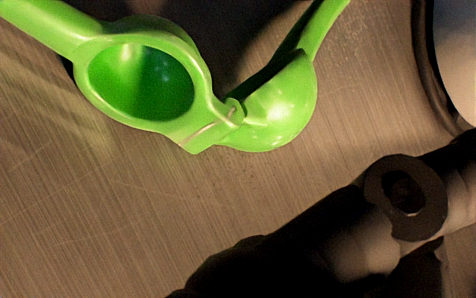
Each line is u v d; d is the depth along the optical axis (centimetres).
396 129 61.3
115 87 44.4
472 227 66.8
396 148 61.1
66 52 40.3
